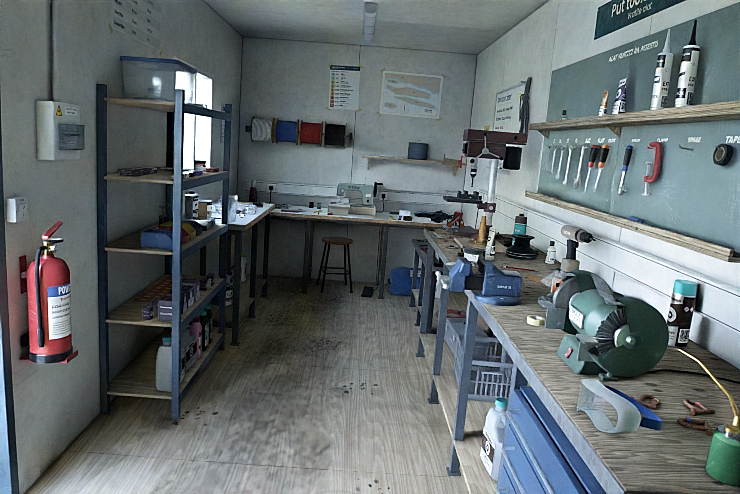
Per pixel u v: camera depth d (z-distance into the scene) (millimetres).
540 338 1697
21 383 2120
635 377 1436
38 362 2067
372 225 5306
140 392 2857
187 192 4109
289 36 5375
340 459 2610
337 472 2504
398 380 3551
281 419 2944
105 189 2661
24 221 2072
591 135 2642
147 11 3090
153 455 2520
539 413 1499
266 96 5649
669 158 1956
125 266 3061
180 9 3641
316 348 3996
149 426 2766
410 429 2940
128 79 2915
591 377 1416
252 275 4497
